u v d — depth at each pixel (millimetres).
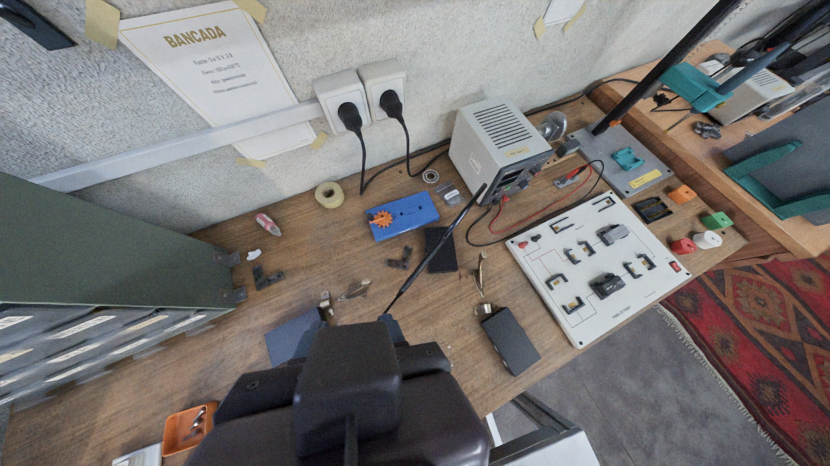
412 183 558
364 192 544
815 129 434
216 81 289
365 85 347
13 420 359
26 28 196
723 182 524
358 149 505
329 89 330
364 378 60
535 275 457
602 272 462
